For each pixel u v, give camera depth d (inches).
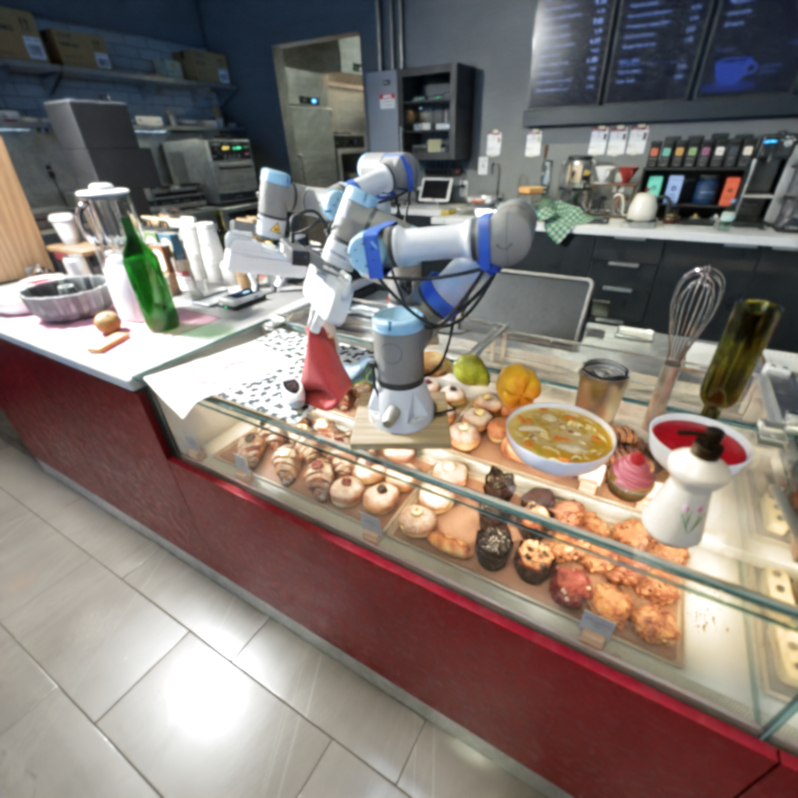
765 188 89.24
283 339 46.28
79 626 54.63
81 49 115.58
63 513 71.93
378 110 129.69
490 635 30.52
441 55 117.88
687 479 19.33
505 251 23.10
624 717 27.25
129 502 61.69
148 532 65.10
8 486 78.11
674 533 20.91
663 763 27.53
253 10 138.64
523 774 39.46
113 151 70.09
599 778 32.55
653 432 26.62
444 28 114.48
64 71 114.01
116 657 51.15
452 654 34.77
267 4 135.40
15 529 69.09
